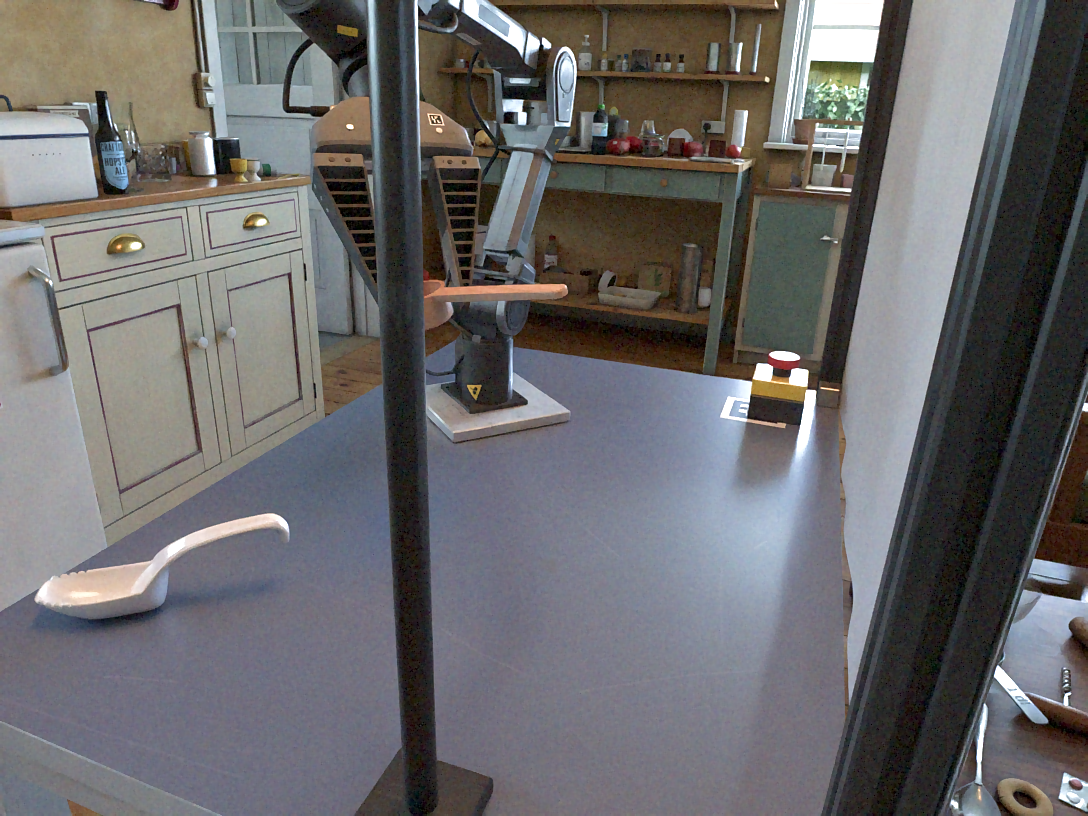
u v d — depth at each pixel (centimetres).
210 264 194.6
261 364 220.6
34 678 48.3
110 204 162.6
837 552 66.6
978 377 19.6
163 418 188.9
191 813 40.7
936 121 53.8
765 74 333.6
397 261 28.0
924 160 56.2
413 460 31.2
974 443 20.2
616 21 348.1
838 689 50.5
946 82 52.2
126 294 171.8
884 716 24.0
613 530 68.7
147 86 216.0
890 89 87.7
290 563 61.8
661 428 91.3
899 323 57.6
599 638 54.6
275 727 45.5
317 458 80.1
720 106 344.7
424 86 359.6
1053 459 20.2
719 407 98.5
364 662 51.2
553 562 63.5
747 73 336.0
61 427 145.5
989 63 37.5
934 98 55.6
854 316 98.3
